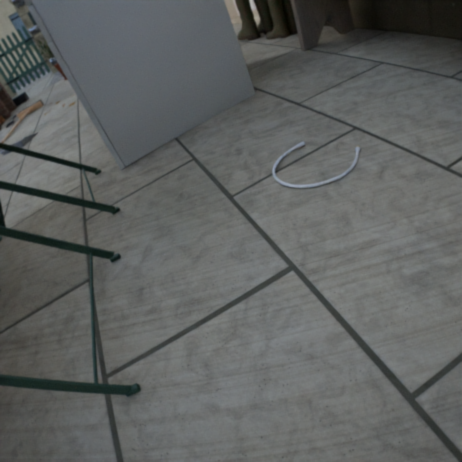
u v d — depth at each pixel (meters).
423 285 0.534
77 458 0.512
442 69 1.053
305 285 0.623
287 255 0.692
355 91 1.125
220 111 1.371
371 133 0.908
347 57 1.398
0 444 0.575
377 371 0.466
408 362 0.456
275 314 0.600
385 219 0.667
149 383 0.581
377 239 0.638
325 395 0.468
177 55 1.190
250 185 0.920
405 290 0.540
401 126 0.882
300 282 0.632
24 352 0.745
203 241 0.815
